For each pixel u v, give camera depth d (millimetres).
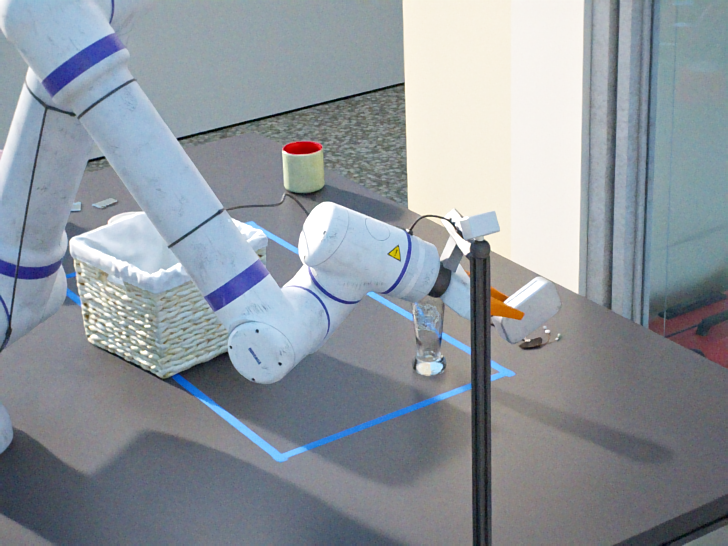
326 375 2962
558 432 2749
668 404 2821
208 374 2983
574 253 3440
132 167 2383
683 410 2800
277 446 2742
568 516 2519
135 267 2913
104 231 3079
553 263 3509
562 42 3299
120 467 2700
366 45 6933
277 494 2607
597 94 3282
